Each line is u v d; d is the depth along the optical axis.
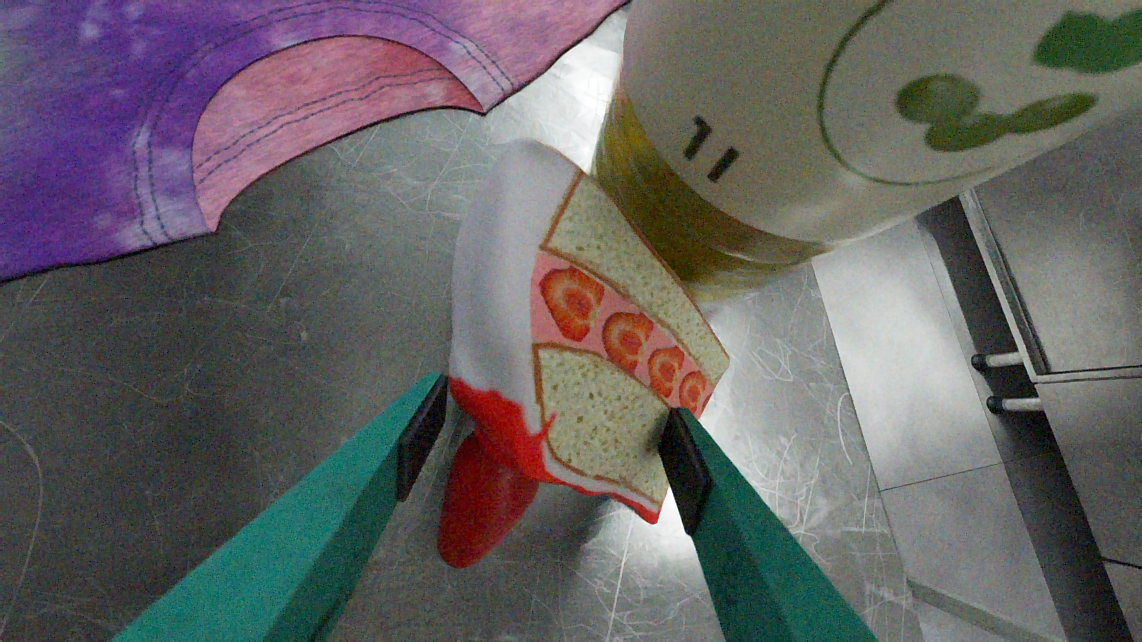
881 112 0.052
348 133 0.155
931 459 1.086
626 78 0.086
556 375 0.091
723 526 0.084
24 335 0.127
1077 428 0.926
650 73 0.075
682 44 0.065
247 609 0.050
